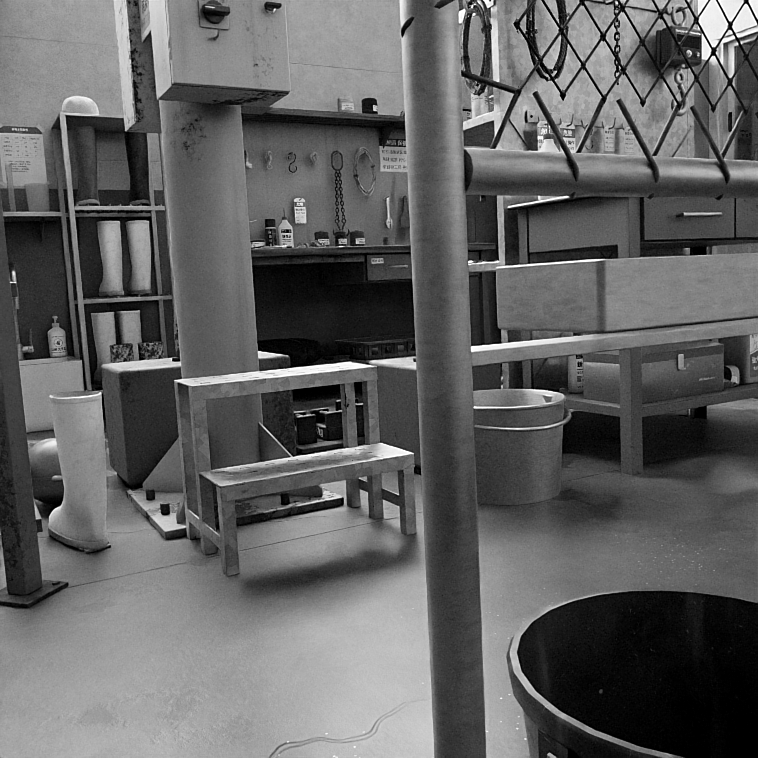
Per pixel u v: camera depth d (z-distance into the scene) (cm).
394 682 119.4
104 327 397.1
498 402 239.0
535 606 144.3
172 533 196.1
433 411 46.6
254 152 457.9
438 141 44.5
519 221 267.4
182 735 108.1
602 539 178.8
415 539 185.7
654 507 201.0
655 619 77.3
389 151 500.1
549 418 209.3
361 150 484.0
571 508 203.9
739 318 65.0
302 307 482.7
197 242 209.2
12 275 380.2
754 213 249.0
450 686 48.6
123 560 181.7
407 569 166.5
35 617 151.3
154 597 158.3
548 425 206.9
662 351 242.4
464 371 46.5
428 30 43.8
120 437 243.5
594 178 50.5
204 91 191.8
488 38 259.1
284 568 170.9
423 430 47.4
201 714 113.2
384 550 179.1
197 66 185.5
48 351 415.4
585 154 50.7
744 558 162.6
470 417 47.1
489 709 110.6
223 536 167.1
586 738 53.8
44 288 412.0
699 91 449.4
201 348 213.0
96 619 148.9
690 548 170.1
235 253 212.9
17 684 125.0
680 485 220.2
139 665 129.3
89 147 386.7
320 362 449.6
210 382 181.9
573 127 275.9
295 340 437.7
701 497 207.6
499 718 108.2
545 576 158.5
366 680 120.5
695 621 76.4
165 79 188.6
